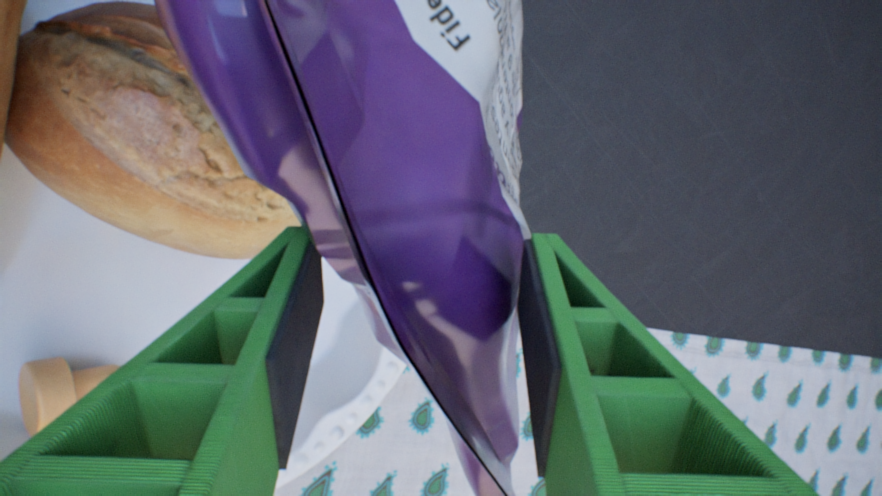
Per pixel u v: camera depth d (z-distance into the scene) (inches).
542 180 17.24
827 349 22.16
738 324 20.43
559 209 17.51
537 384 3.49
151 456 3.10
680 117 18.92
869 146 22.27
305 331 3.80
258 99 2.97
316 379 14.41
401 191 3.58
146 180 10.42
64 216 12.63
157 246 13.32
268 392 3.14
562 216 17.56
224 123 3.10
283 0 2.94
